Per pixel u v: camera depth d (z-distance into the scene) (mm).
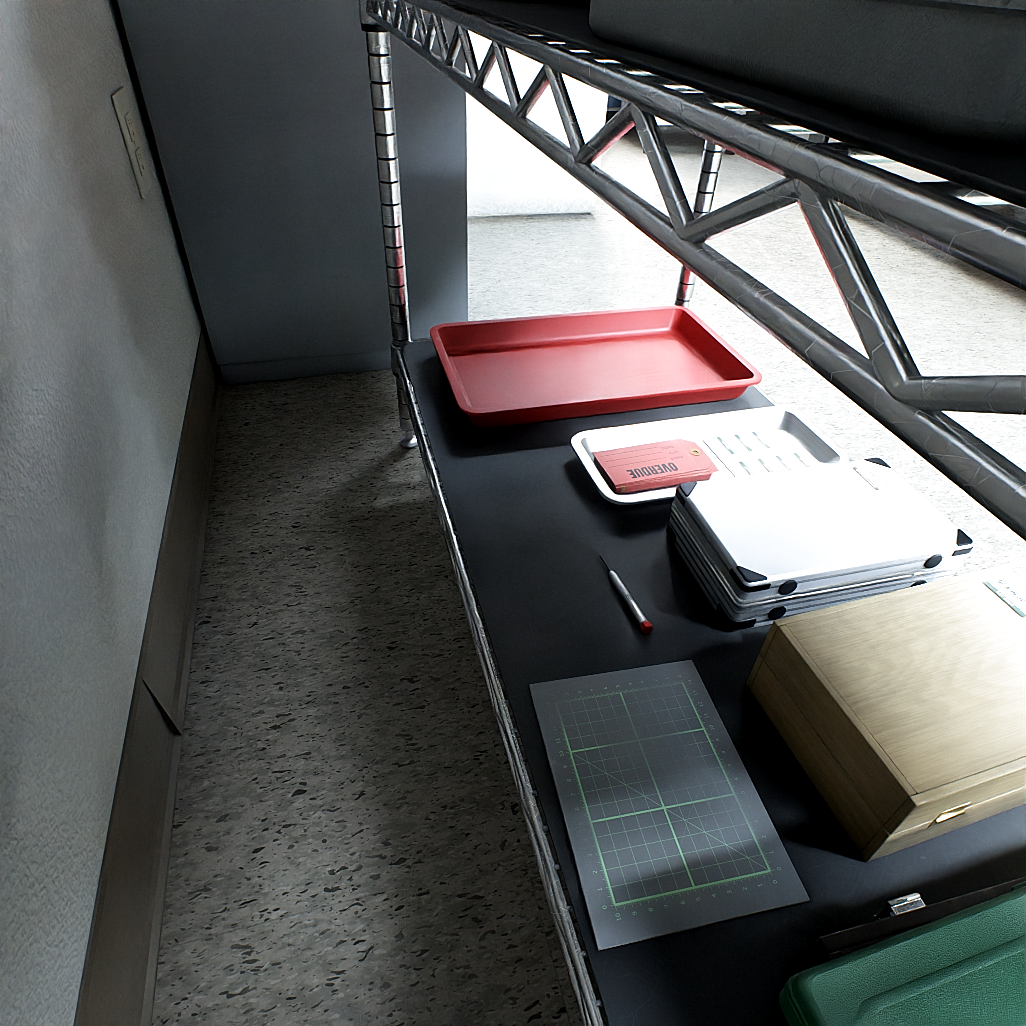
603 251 1757
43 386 485
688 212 151
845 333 1423
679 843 418
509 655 528
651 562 615
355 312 1140
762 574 523
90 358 587
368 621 771
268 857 568
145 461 701
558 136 1829
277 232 1027
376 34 697
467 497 678
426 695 698
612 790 443
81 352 568
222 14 846
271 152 957
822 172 105
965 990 299
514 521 652
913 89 105
